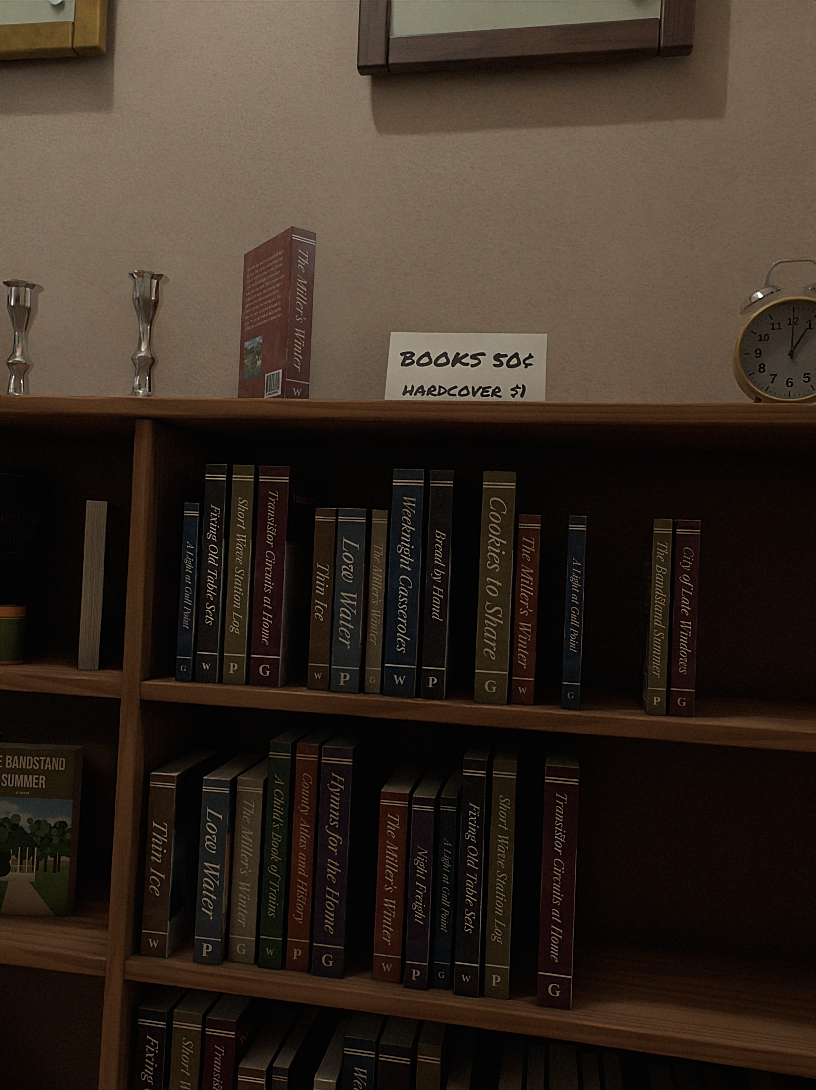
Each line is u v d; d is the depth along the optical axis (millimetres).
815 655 873
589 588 913
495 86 965
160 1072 818
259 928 821
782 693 877
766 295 795
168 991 855
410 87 981
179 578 889
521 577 777
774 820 876
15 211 1064
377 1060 796
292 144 1004
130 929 817
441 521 782
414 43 950
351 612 796
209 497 823
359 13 963
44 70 1062
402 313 976
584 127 946
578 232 944
